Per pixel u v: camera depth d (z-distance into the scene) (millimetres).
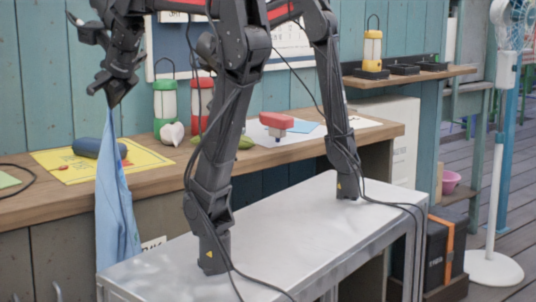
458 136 5790
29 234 1146
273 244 1126
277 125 1571
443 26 2628
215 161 935
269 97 2007
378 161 1950
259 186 2043
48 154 1448
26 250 1138
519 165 4831
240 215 1269
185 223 1381
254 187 2028
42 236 1155
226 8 864
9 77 1432
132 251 1172
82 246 1215
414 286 1450
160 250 1092
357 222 1241
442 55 2661
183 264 1037
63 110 1535
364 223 1236
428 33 2563
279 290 944
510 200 4002
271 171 2071
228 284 969
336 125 1349
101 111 1607
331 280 1080
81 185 1237
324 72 1339
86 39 1088
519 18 2574
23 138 1478
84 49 1546
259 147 1562
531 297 2719
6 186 1214
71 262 1205
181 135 1564
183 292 941
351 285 2135
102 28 1074
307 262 1053
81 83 1556
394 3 2370
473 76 3191
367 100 2277
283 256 1075
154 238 1330
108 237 1161
